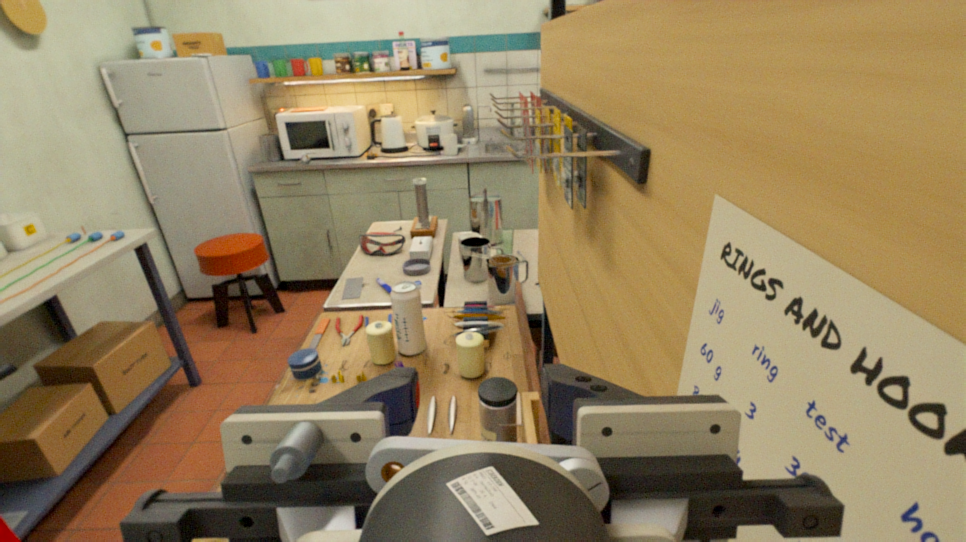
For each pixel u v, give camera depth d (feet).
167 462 6.189
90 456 5.626
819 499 0.381
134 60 8.255
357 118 9.390
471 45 9.776
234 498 0.394
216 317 9.177
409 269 4.789
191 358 7.466
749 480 0.408
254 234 9.145
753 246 0.771
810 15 0.619
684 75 1.006
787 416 0.700
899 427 0.507
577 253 2.252
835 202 0.589
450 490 0.282
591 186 1.906
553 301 3.132
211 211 9.303
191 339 8.928
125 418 6.210
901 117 0.492
